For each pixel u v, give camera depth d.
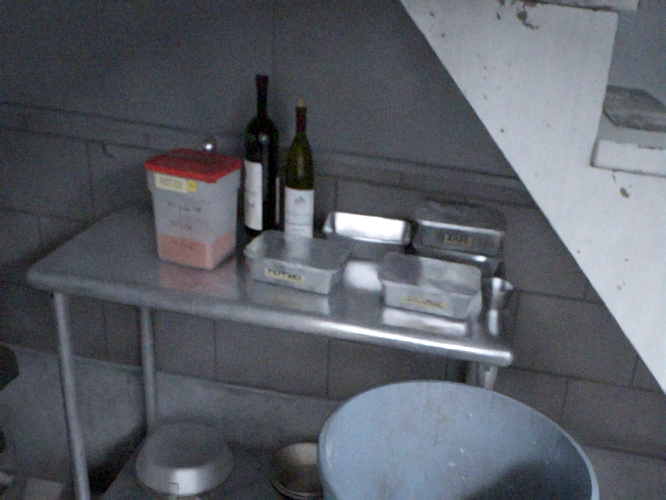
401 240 2.087
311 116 2.095
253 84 2.082
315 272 1.707
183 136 2.133
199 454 2.173
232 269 1.815
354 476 1.600
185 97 2.123
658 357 1.329
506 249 2.142
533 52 1.155
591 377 2.267
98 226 1.970
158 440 2.211
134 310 2.395
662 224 1.234
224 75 2.083
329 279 1.714
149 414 2.430
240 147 2.123
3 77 2.174
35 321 2.464
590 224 1.250
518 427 1.594
